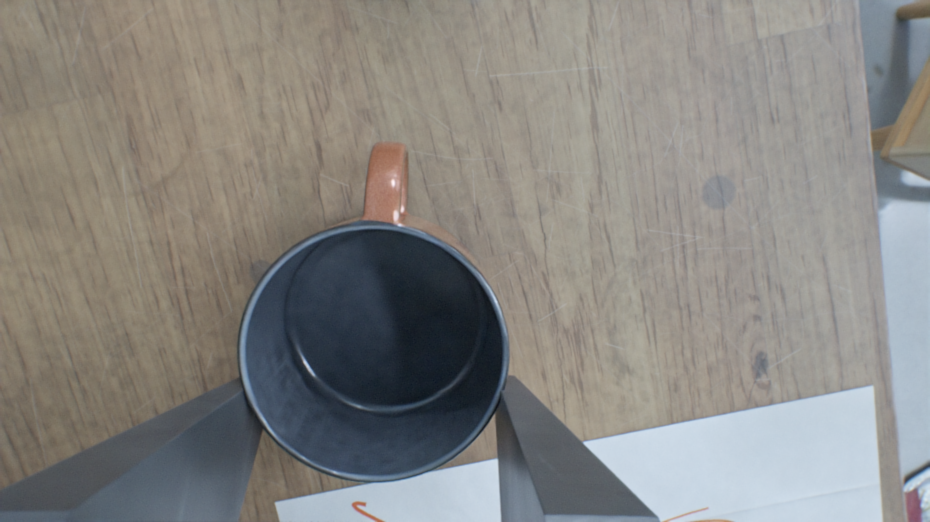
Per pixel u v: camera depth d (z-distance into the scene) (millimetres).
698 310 217
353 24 195
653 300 216
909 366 1147
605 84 203
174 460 120
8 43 191
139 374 211
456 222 208
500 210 208
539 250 211
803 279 217
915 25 1043
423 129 202
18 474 214
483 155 204
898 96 1061
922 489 1190
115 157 198
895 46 1047
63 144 197
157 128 198
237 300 208
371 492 221
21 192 199
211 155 200
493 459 223
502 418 158
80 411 212
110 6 191
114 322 207
